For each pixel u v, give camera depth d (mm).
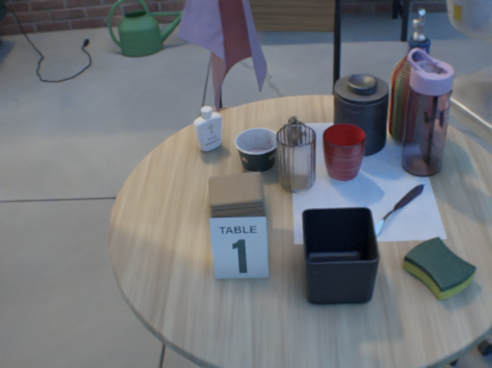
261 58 885
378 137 1112
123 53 3155
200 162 1150
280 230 994
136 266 952
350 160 1029
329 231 917
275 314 862
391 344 808
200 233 1001
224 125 1241
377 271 912
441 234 961
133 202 1073
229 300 888
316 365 792
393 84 1107
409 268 901
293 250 958
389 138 1170
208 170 1129
